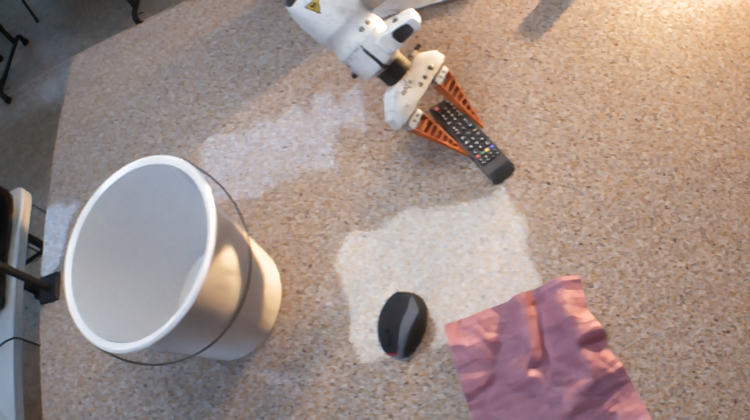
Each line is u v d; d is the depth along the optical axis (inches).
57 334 32.25
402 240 34.39
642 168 35.78
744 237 33.74
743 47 39.54
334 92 39.02
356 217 35.10
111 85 41.13
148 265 30.04
